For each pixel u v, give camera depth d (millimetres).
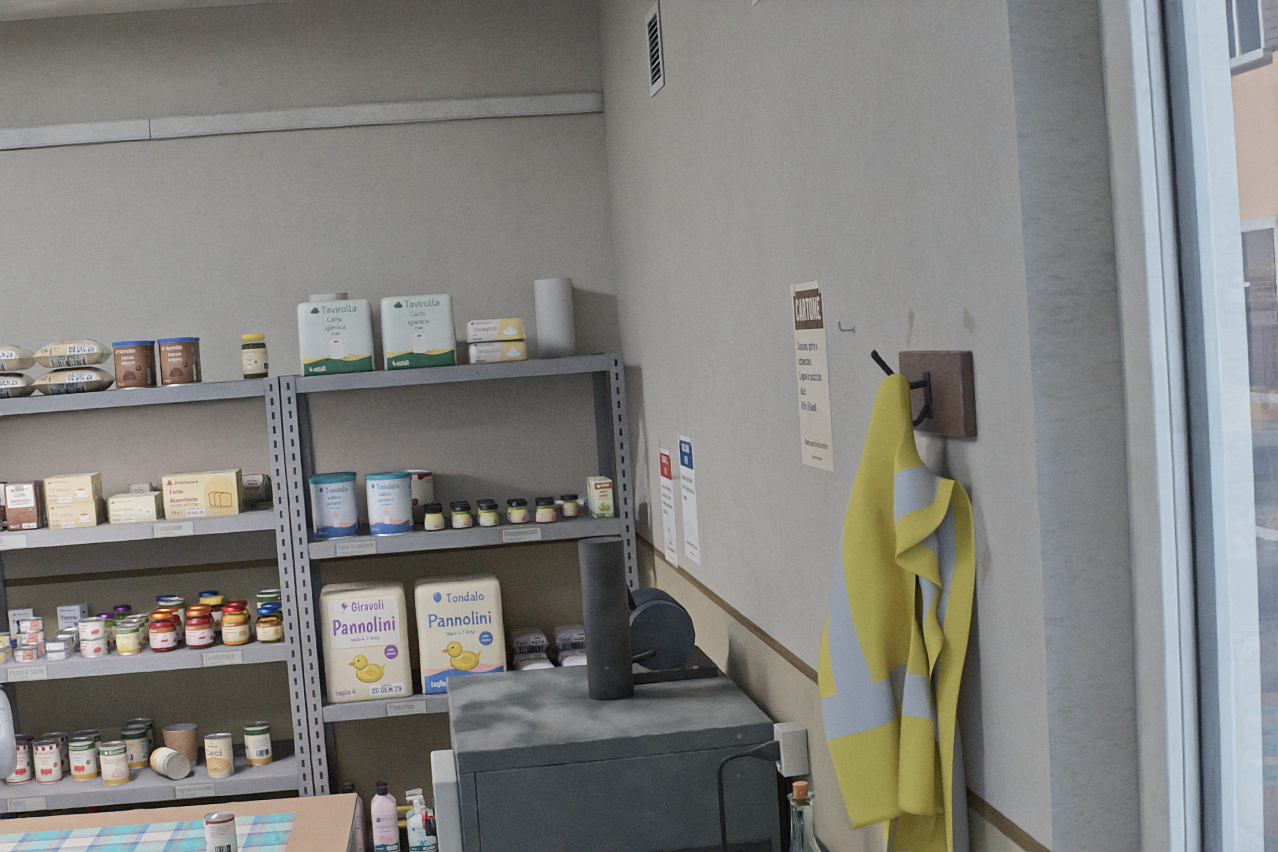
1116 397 1752
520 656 4862
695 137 3552
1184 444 1625
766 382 3038
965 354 1914
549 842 2949
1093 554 1757
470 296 4993
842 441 2532
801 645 2912
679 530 4178
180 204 4864
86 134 4791
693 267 3698
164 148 4850
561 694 3350
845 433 2511
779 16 2715
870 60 2225
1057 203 1734
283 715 4973
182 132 4829
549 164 5007
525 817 2942
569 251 5027
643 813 2970
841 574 2036
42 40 4787
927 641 1969
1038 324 1737
